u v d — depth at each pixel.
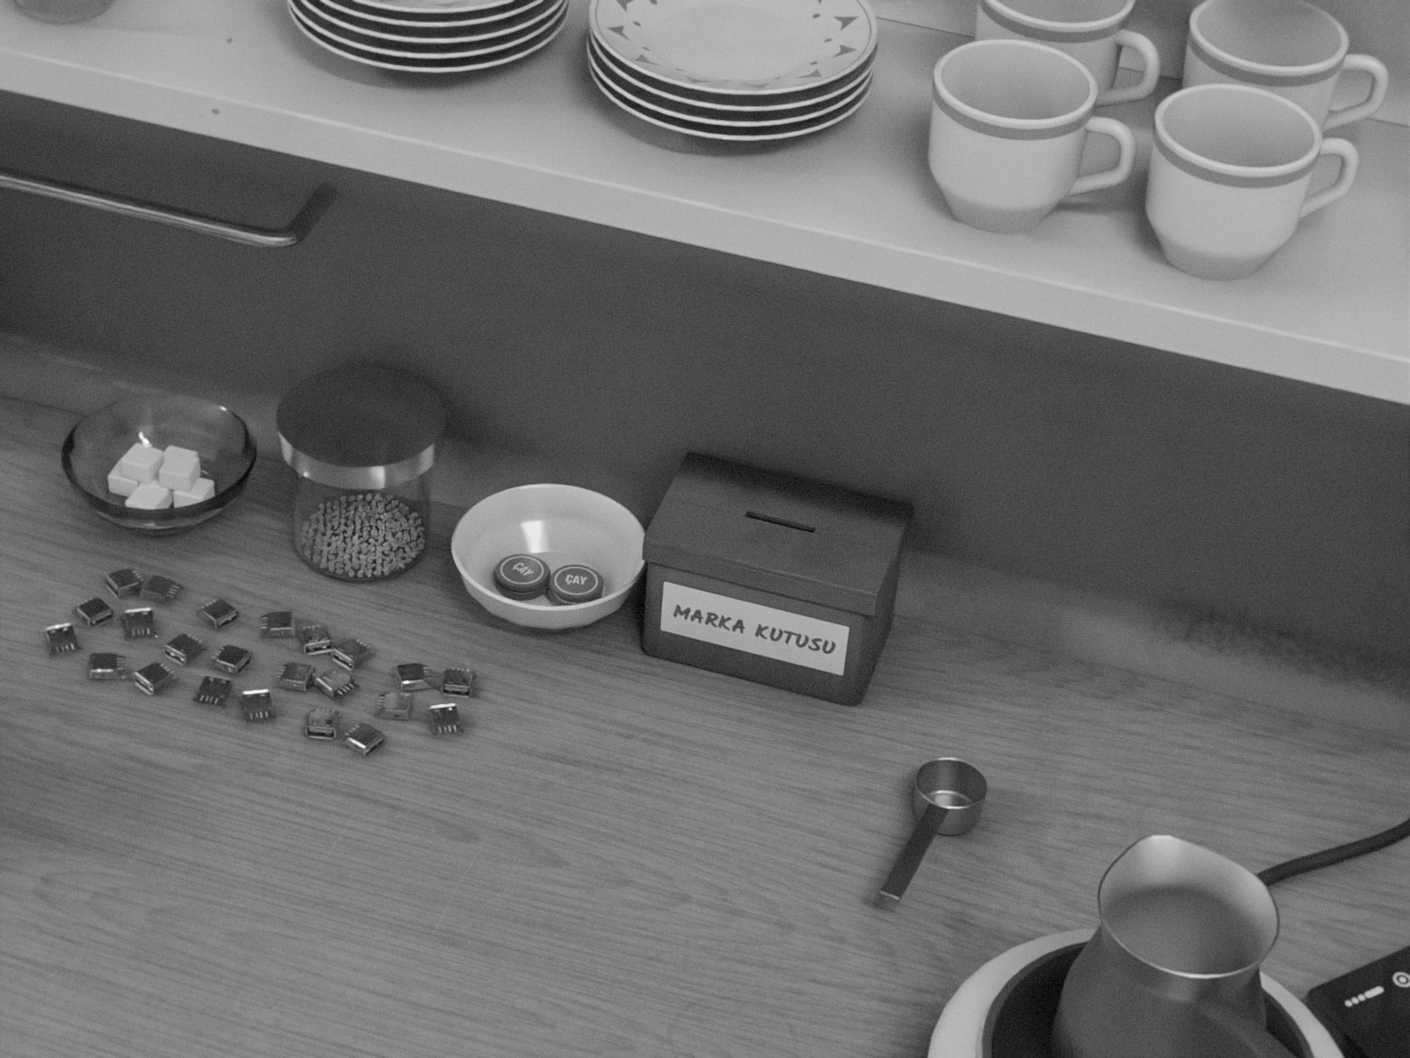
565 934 1.256
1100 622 1.406
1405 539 1.325
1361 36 1.185
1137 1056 1.086
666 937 1.258
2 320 1.501
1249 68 1.120
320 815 1.302
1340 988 1.244
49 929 1.239
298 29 1.205
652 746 1.351
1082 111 1.084
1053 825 1.327
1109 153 1.170
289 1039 1.201
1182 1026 1.077
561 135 1.154
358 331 1.435
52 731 1.333
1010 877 1.300
